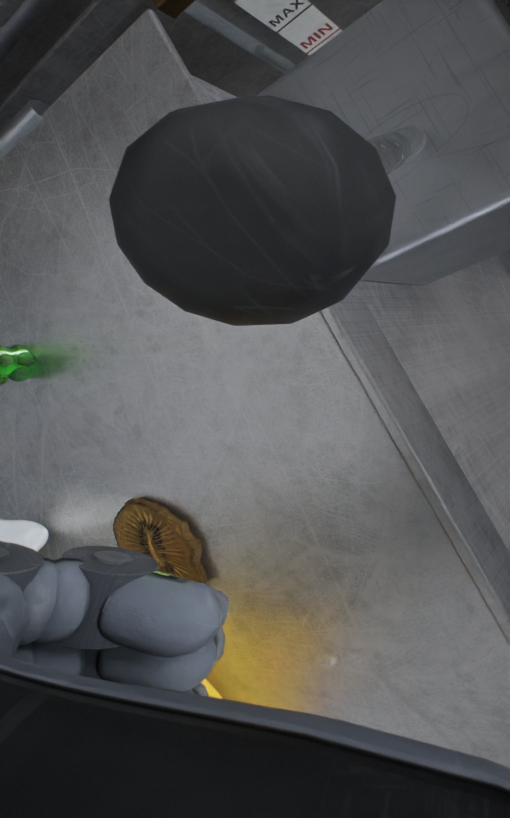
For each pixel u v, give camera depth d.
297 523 0.176
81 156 0.186
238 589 0.195
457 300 0.279
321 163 0.057
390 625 0.167
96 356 0.204
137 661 0.088
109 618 0.078
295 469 0.172
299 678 0.190
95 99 0.178
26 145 0.198
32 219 0.205
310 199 0.058
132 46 0.167
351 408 0.158
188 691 0.101
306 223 0.059
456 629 0.157
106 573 0.079
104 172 0.183
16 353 0.216
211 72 0.636
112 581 0.080
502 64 0.147
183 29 0.560
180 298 0.070
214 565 0.198
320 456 0.166
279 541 0.181
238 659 0.203
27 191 0.203
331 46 0.167
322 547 0.173
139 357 0.194
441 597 0.157
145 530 0.205
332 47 0.167
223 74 0.646
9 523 0.232
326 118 0.062
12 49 0.517
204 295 0.068
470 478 0.190
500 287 0.371
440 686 0.164
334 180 0.058
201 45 0.589
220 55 0.613
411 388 0.170
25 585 0.074
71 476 0.227
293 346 0.163
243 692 0.205
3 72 0.541
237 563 0.192
